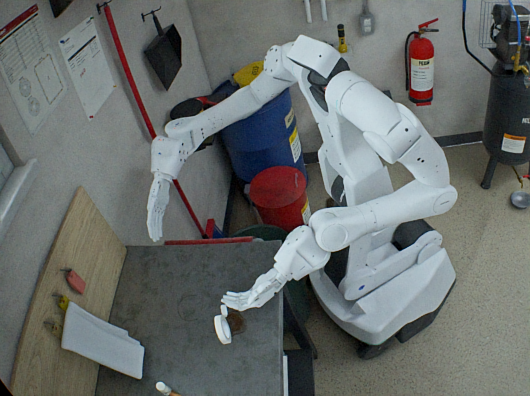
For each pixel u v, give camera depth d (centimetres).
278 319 87.0
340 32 201.1
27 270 58.5
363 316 137.2
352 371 150.1
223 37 206.2
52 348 55.8
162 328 83.5
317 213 94.0
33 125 69.9
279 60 108.0
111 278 91.7
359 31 212.5
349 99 84.2
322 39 213.5
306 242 86.6
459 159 258.0
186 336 82.2
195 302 90.9
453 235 208.5
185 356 77.3
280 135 210.3
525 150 208.4
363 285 141.0
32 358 47.6
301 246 86.2
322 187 248.5
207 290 94.1
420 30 203.3
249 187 195.5
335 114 91.4
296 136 227.0
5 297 48.1
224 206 223.1
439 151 89.0
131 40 127.4
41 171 71.6
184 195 156.2
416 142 82.7
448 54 225.7
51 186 75.0
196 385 71.0
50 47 77.6
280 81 114.9
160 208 96.9
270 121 201.2
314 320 173.7
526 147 207.1
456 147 268.1
